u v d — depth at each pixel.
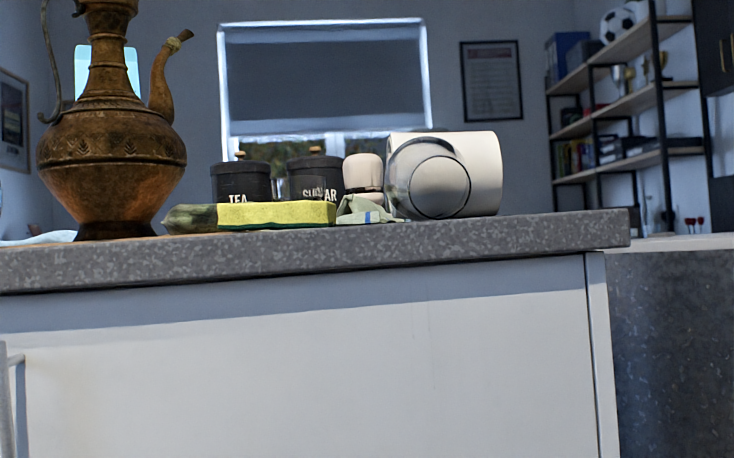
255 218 0.648
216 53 4.411
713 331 1.245
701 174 3.212
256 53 4.506
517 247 0.623
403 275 0.628
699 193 3.241
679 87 3.080
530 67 4.680
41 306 0.586
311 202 0.639
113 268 0.576
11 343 0.580
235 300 0.607
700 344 1.262
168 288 0.601
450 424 0.627
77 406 0.585
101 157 0.647
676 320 1.293
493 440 0.631
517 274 0.642
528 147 4.651
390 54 4.620
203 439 0.598
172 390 0.597
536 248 0.625
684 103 3.327
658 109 3.045
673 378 1.299
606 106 3.612
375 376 0.620
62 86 4.274
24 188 3.830
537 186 4.646
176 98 4.364
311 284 0.617
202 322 0.603
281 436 0.607
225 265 0.588
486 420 0.631
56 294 0.588
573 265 0.649
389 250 0.607
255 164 1.081
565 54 4.251
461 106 4.604
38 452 0.579
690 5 3.206
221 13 4.427
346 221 0.792
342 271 0.630
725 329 1.229
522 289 0.642
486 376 0.633
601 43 3.860
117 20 0.712
